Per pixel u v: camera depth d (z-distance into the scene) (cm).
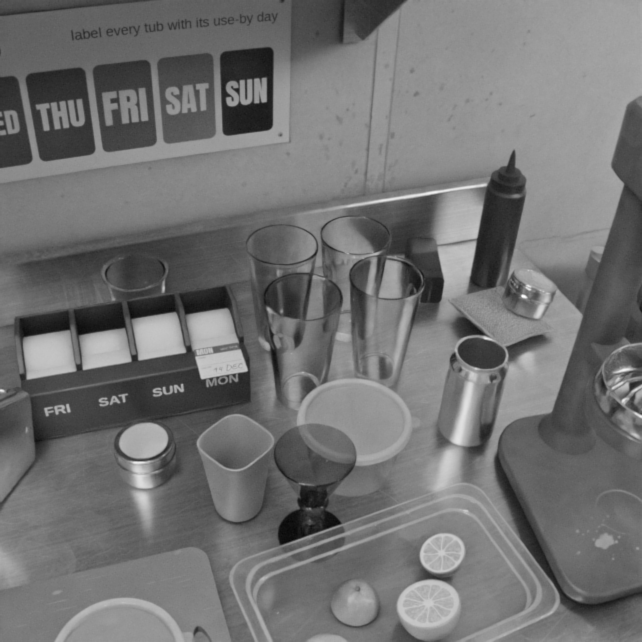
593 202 134.7
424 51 105.5
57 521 81.8
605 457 88.6
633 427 69.9
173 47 92.8
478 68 110.2
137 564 77.2
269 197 111.0
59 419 88.9
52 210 100.3
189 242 107.6
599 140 126.5
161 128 98.5
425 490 87.4
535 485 85.2
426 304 113.0
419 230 121.0
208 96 98.2
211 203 108.2
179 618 72.9
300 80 101.8
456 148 117.4
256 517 83.6
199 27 92.4
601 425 72.3
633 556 78.4
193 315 95.9
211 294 98.4
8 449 81.6
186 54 93.9
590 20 111.7
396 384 100.2
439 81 109.2
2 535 80.1
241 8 92.8
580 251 141.1
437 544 78.7
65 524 81.6
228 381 93.3
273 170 108.6
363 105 107.3
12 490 84.6
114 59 91.1
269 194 110.7
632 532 80.7
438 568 76.6
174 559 77.9
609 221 139.1
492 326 105.1
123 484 86.1
